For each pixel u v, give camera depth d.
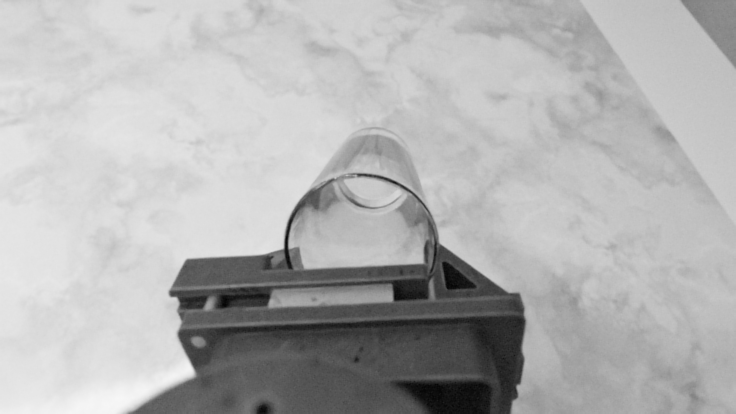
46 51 0.531
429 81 0.588
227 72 0.552
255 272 0.157
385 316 0.136
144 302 0.418
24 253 0.424
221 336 0.141
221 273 0.158
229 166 0.494
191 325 0.139
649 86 0.639
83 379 0.384
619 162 0.568
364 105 0.556
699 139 0.605
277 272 0.156
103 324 0.405
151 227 0.451
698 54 0.685
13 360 0.383
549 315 0.464
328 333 0.137
